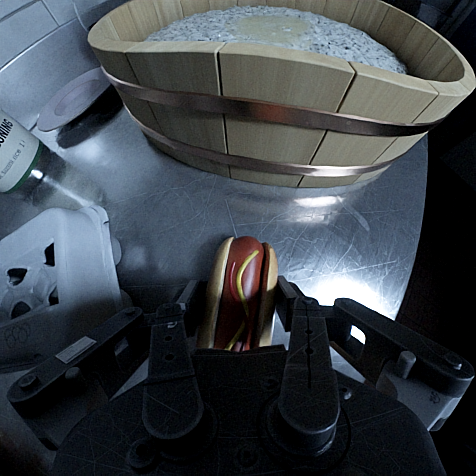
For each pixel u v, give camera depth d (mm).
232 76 64
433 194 1102
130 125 181
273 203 148
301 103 71
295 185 147
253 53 52
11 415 90
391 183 153
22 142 128
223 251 109
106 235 103
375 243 137
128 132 177
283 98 70
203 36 146
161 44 59
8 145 113
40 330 59
